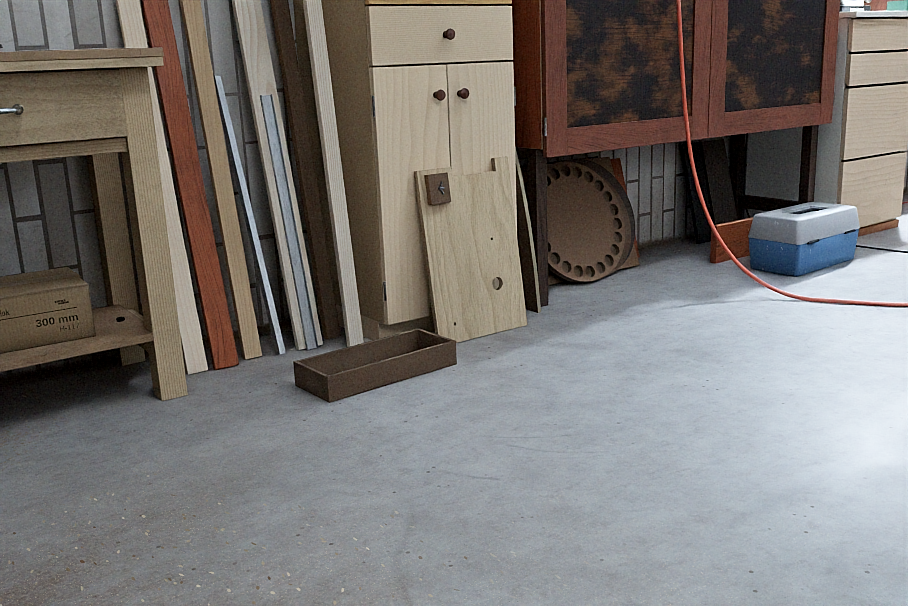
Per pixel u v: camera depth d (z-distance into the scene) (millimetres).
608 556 1326
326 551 1371
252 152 2436
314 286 2623
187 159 2189
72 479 1648
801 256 2856
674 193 3435
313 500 1533
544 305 2656
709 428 1758
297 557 1357
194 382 2132
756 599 1208
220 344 2211
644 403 1896
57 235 2192
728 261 3121
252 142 2433
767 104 3003
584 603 1215
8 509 1543
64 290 1913
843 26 3175
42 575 1335
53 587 1303
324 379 1966
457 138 2324
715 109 2849
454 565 1319
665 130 2737
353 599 1245
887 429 1720
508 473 1603
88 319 1952
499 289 2413
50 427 1895
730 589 1233
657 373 2069
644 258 3217
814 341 2246
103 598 1271
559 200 2888
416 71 2216
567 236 2876
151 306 1963
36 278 1998
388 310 2303
